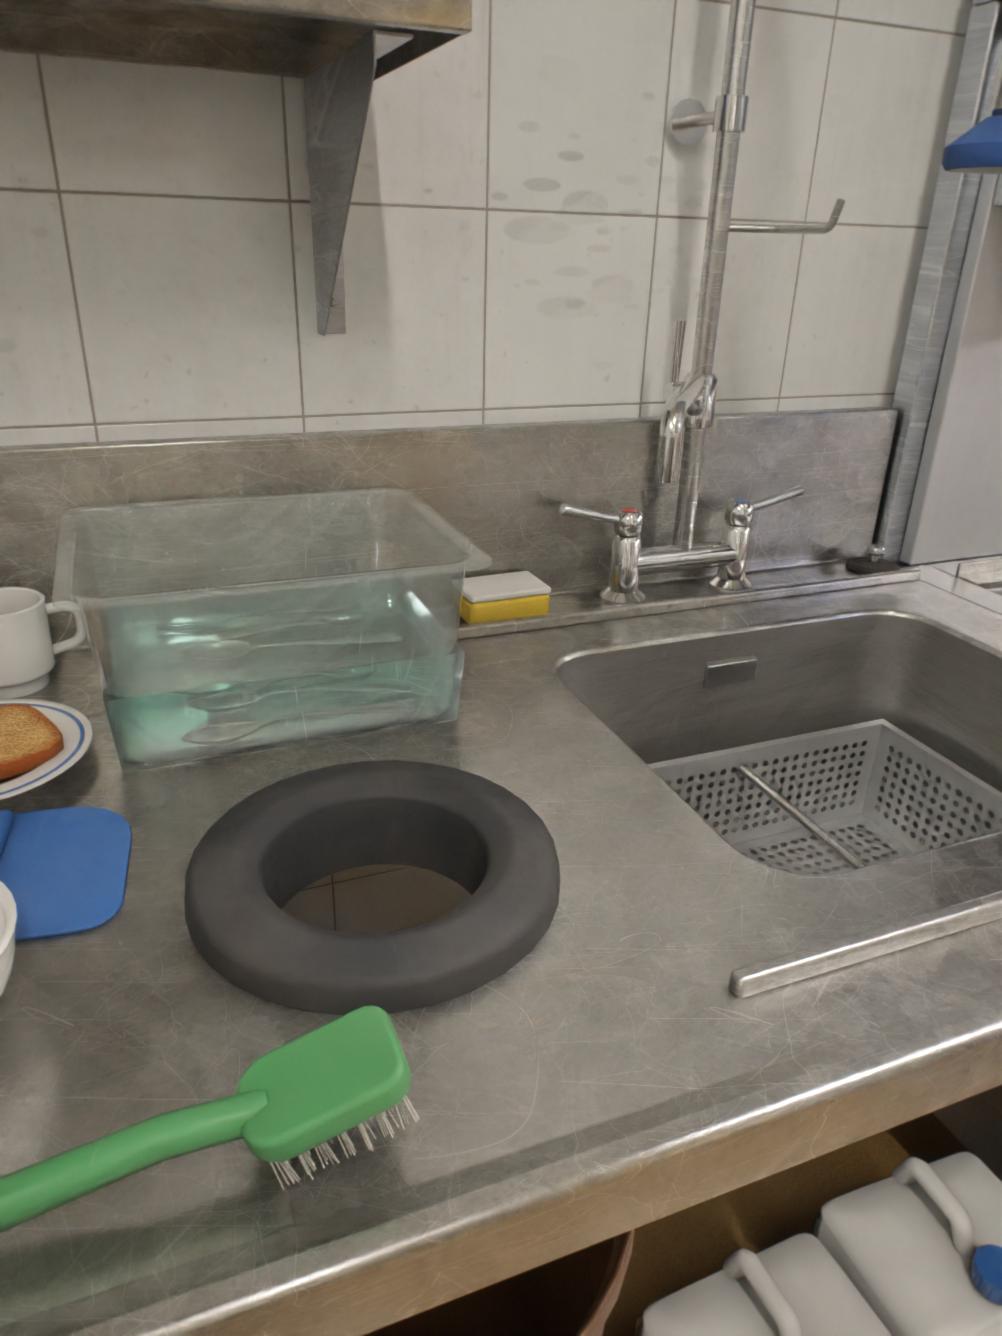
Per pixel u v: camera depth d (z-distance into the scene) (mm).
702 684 1034
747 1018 507
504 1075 468
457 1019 501
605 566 1115
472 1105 451
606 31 922
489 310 990
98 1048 476
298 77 835
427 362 987
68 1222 393
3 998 505
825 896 604
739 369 1133
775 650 1055
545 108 929
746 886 611
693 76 971
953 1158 1120
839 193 1088
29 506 854
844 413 1156
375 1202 404
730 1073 473
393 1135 435
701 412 988
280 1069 415
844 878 622
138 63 789
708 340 988
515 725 805
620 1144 426
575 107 940
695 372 948
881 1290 983
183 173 837
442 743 773
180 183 839
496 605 998
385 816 677
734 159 919
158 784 704
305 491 943
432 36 693
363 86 671
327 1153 407
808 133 1044
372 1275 379
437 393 1005
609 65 936
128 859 616
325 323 892
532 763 747
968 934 574
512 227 964
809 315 1139
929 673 1073
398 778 677
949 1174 1098
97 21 768
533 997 517
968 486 1231
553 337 1028
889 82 1056
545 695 859
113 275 848
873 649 1107
